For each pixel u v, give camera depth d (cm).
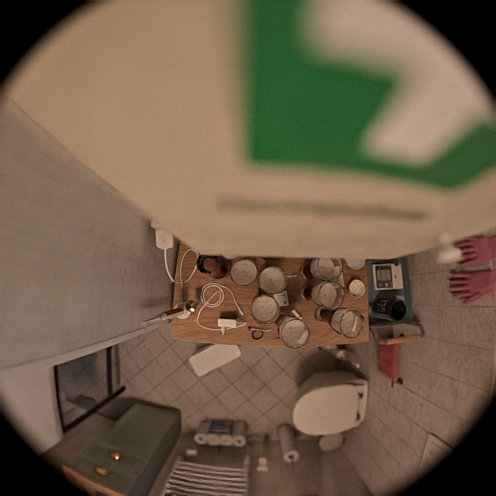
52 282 20.0
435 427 36.5
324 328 58.9
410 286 70.4
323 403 82.9
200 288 64.0
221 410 120.8
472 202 7.1
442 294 51.9
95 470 44.9
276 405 120.7
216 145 6.1
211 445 103.2
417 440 41.3
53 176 19.1
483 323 32.6
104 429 100.9
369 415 78.5
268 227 14.8
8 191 12.8
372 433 70.1
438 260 13.9
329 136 5.3
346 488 55.9
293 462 78.9
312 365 128.3
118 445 67.7
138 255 43.6
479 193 6.1
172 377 128.6
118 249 35.8
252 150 6.3
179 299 63.2
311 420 80.4
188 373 129.5
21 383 44.7
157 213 12.5
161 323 56.0
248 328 58.9
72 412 105.6
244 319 60.8
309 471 75.7
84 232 26.4
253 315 46.0
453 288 45.8
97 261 29.7
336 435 89.2
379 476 49.3
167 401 122.9
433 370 48.2
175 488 57.1
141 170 7.4
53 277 20.2
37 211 17.3
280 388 124.5
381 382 77.7
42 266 18.4
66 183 21.6
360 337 57.3
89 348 26.0
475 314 36.3
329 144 5.6
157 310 53.4
